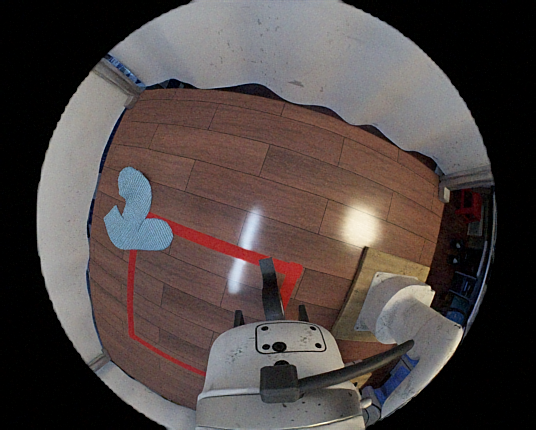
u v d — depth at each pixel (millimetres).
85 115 249
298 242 381
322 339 94
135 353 410
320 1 74
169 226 391
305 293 382
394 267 357
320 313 381
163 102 390
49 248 210
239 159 384
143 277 399
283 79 306
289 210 381
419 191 366
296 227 381
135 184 372
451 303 1062
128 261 401
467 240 1047
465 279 850
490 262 405
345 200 376
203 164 387
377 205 372
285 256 383
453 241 1020
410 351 179
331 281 379
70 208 313
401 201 369
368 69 196
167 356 402
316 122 375
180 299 395
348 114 344
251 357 80
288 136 379
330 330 381
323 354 82
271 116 379
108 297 409
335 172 376
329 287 380
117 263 403
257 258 385
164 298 397
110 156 400
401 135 324
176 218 392
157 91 391
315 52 201
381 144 369
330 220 378
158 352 403
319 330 101
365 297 361
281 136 379
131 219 390
